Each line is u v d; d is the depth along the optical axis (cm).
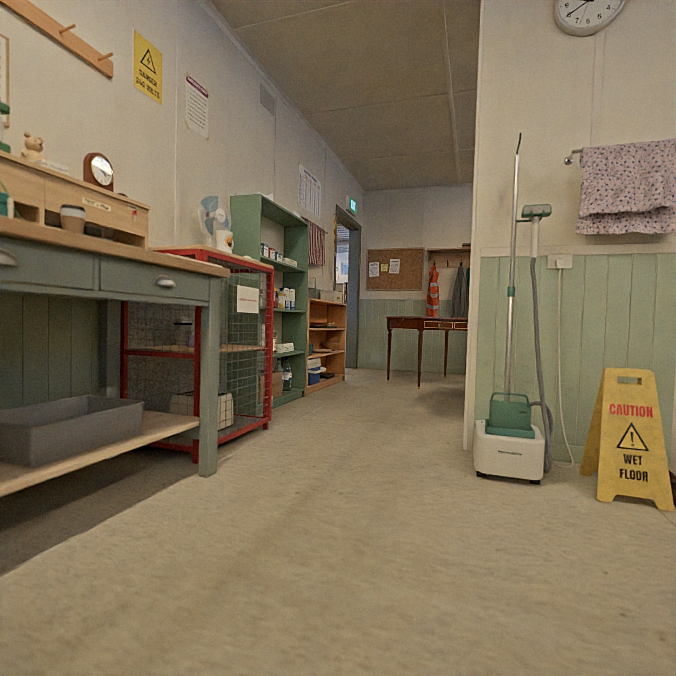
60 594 98.3
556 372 207.0
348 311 607.4
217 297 174.6
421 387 441.7
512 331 212.9
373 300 609.7
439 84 331.5
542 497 162.7
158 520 135.6
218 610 94.4
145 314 216.4
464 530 134.6
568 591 104.8
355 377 508.4
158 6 217.5
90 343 186.3
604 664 82.2
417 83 331.0
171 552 117.3
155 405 225.8
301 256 361.1
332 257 493.4
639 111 193.0
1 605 94.1
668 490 154.7
